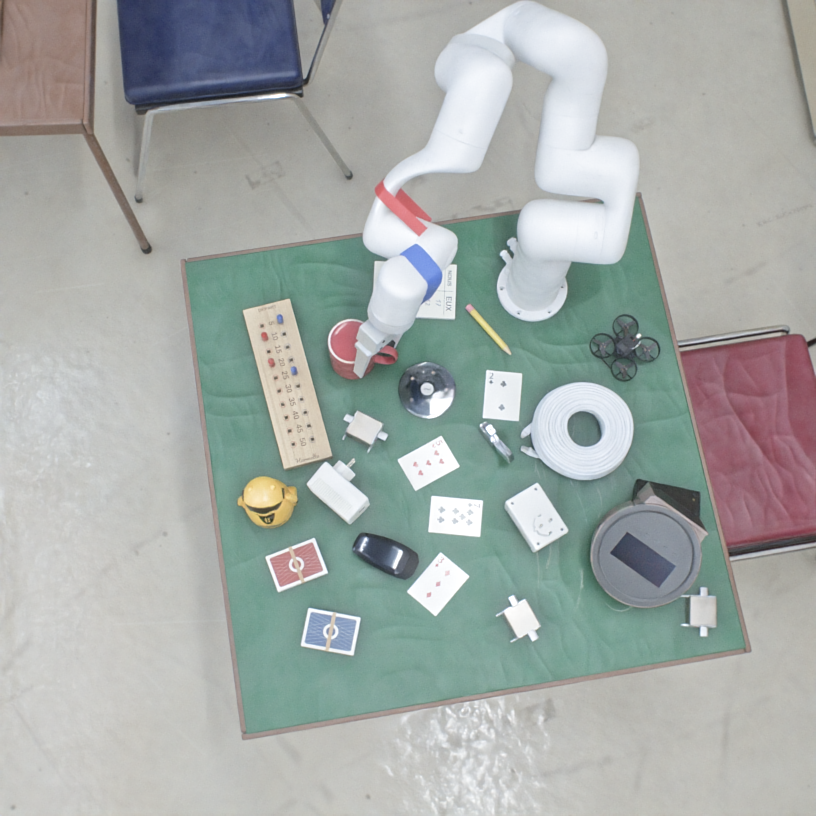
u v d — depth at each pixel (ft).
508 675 6.328
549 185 5.832
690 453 6.668
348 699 6.278
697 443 6.688
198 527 8.871
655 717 8.580
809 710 8.616
